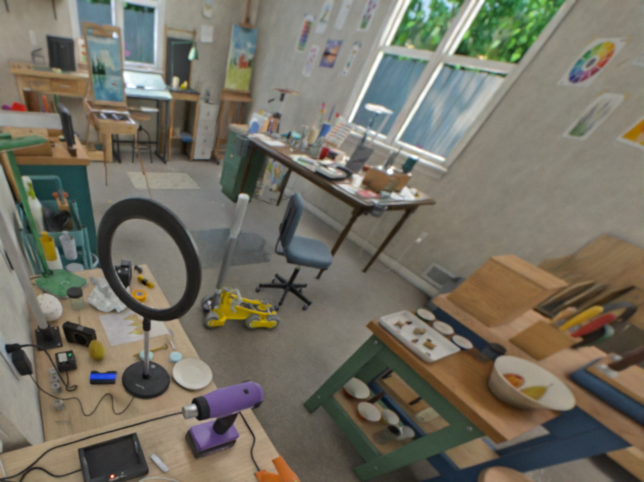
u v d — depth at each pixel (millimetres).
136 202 457
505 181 2250
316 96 3500
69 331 912
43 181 1777
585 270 1994
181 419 660
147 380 869
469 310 1208
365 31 2863
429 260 2846
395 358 1219
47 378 858
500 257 1118
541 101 2002
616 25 1693
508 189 2246
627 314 1010
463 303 1222
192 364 950
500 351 1083
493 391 1032
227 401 442
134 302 643
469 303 1203
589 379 968
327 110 3418
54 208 1505
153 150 4856
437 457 1469
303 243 2246
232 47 3963
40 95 3875
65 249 1298
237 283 2659
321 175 2465
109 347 965
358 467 1555
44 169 1731
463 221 2539
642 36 1632
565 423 1030
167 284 2519
